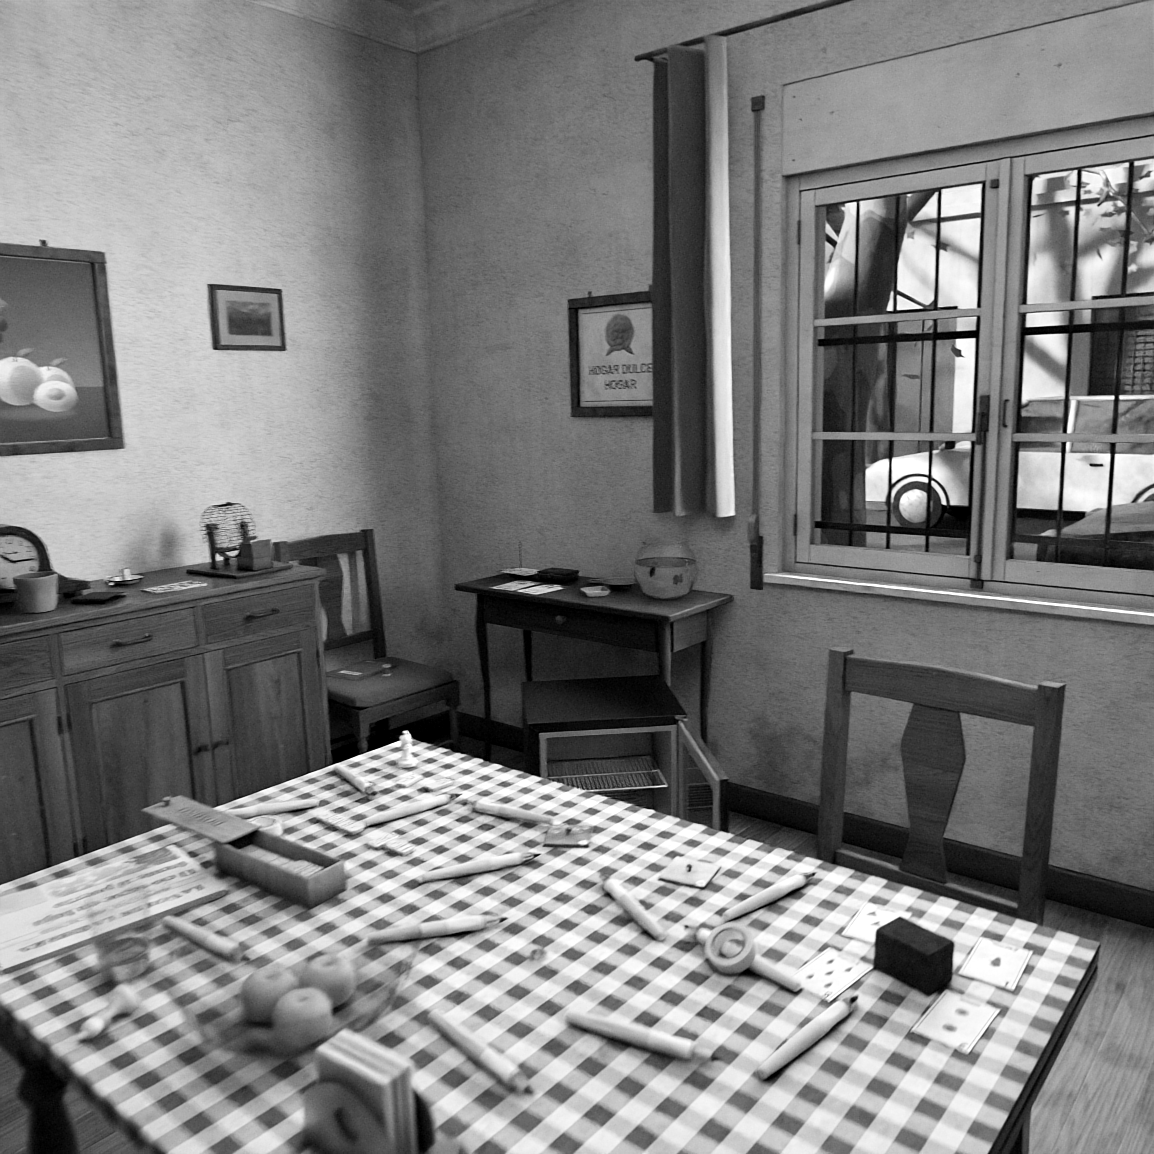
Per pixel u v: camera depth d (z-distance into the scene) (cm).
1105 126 245.7
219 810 156.3
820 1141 90.8
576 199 348.9
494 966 120.6
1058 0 244.8
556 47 344.2
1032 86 252.0
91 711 265.3
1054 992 112.1
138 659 274.8
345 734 392.1
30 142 282.7
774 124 297.7
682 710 264.4
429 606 420.4
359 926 130.6
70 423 298.4
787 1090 97.7
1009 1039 104.3
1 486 285.8
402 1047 105.8
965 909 130.7
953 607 285.9
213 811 155.9
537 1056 103.8
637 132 328.7
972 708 169.9
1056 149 253.6
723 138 296.4
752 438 319.2
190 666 286.7
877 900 133.7
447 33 373.1
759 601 326.9
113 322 306.2
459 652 425.5
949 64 263.8
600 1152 90.2
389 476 396.9
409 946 125.5
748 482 322.6
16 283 282.8
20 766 253.1
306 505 367.8
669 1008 111.4
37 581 256.5
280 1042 107.0
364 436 385.4
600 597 330.1
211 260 329.3
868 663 182.1
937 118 268.0
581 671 382.2
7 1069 218.2
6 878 252.9
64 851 263.2
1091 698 265.7
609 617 323.5
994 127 259.3
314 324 362.9
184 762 288.9
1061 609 263.8
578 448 366.0
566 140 347.7
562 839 153.5
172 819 153.3
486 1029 108.5
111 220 302.7
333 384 371.9
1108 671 261.9
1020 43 252.1
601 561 367.3
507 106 362.2
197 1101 98.1
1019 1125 97.0
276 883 138.7
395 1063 88.0
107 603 269.8
